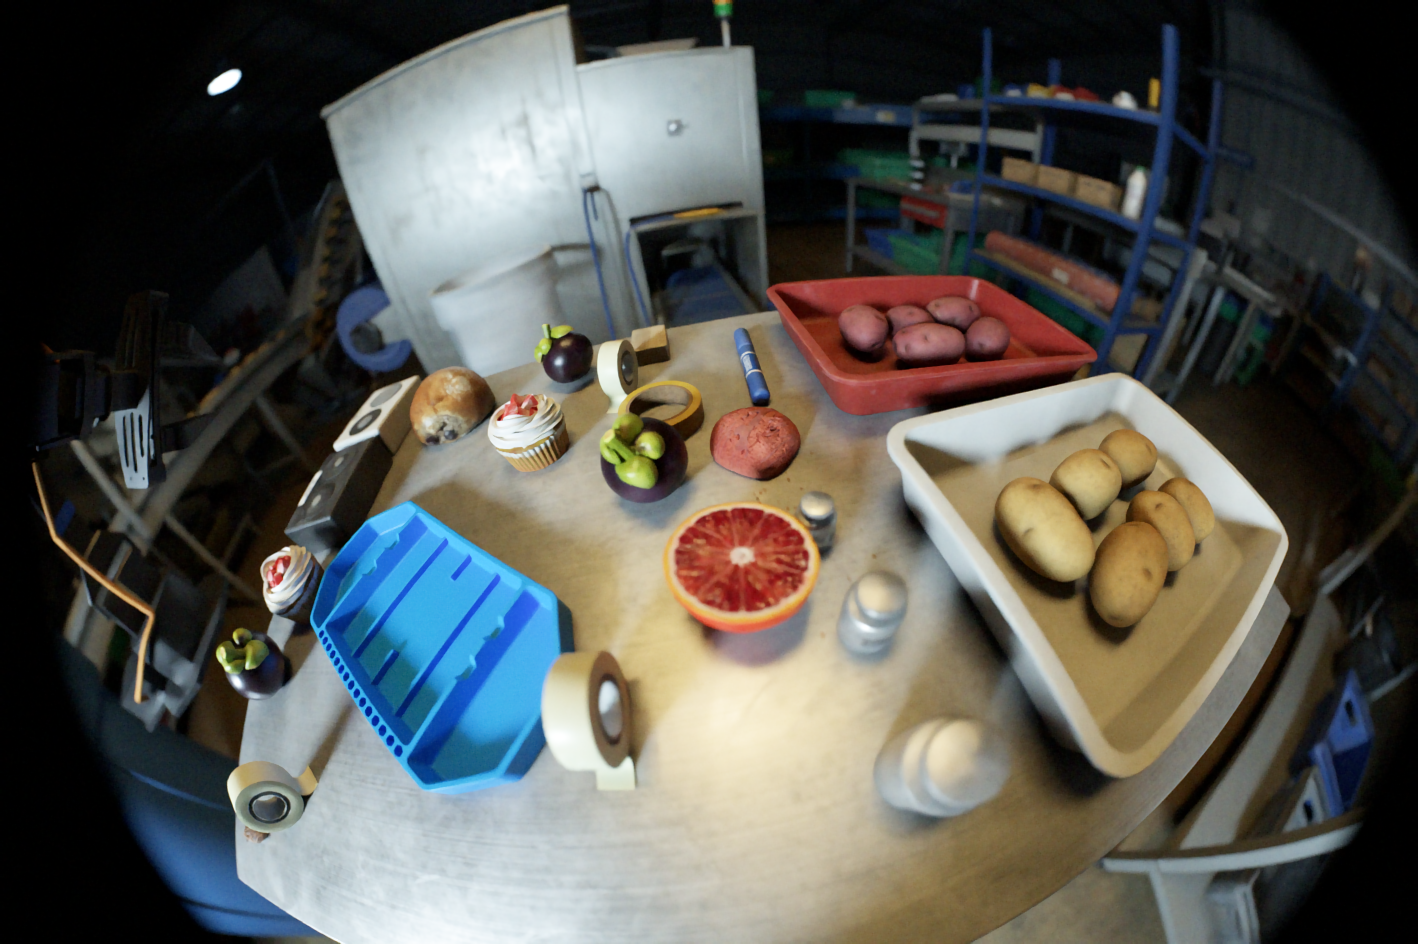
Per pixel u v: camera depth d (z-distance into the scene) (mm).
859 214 4414
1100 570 164
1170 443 234
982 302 448
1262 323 1239
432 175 882
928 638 187
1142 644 152
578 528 259
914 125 2053
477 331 915
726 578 178
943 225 1639
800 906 101
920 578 213
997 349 345
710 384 373
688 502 269
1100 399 274
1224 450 1217
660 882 111
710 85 941
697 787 145
